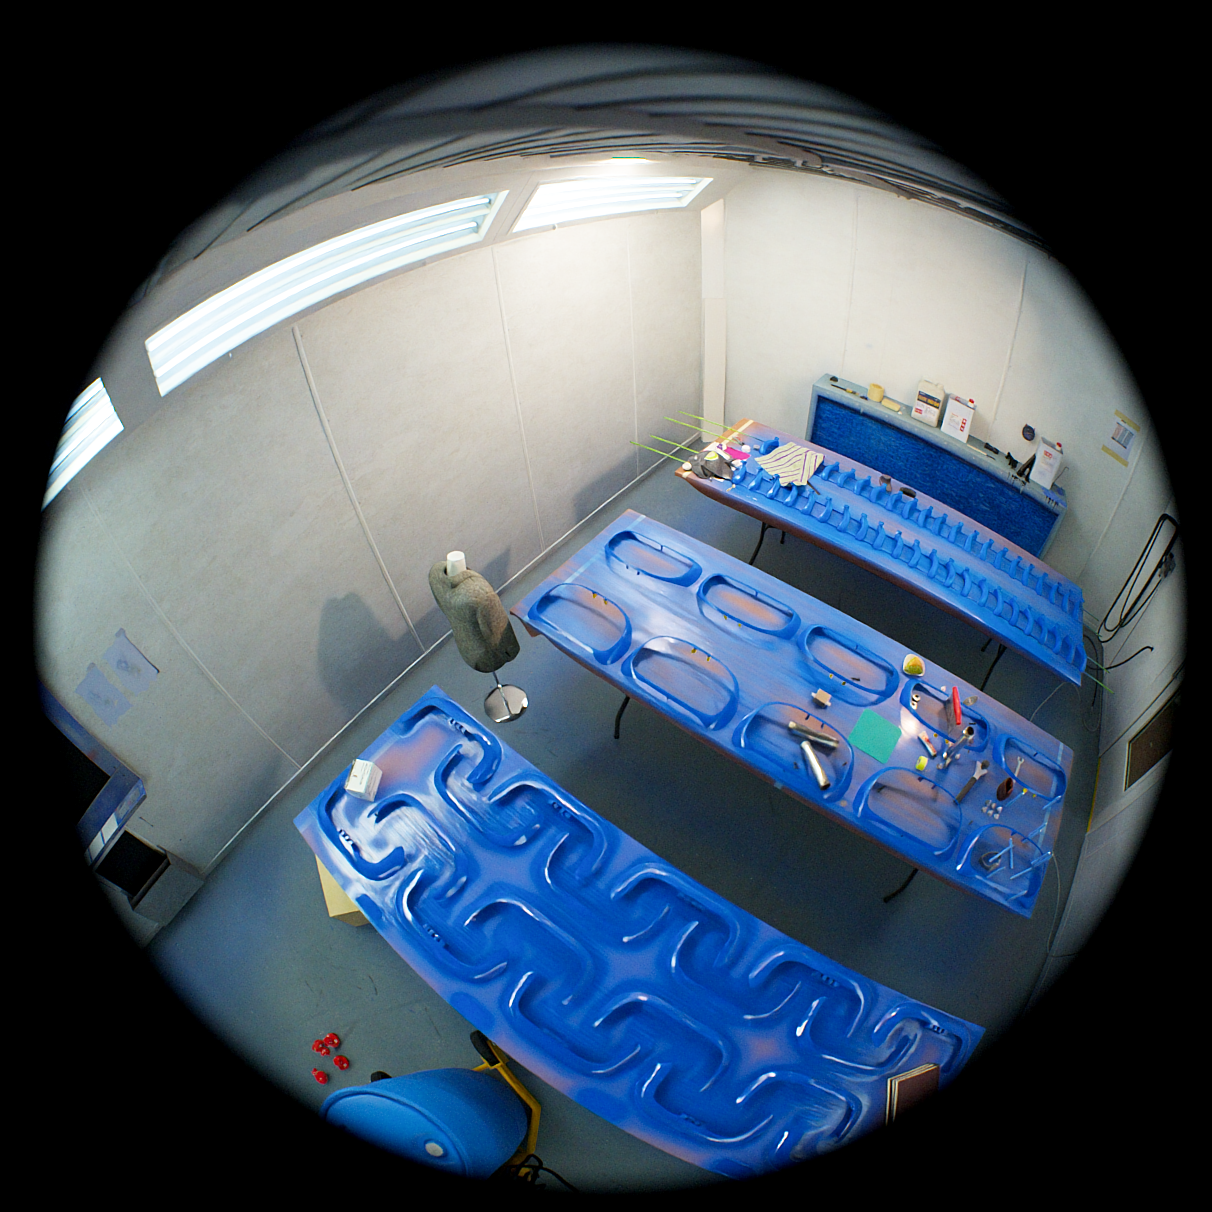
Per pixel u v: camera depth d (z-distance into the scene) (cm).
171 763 171.9
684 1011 117.0
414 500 242.3
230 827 214.2
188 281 78.7
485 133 40.0
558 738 264.1
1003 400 246.8
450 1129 80.3
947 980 157.3
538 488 312.4
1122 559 228.2
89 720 125.4
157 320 82.0
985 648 274.2
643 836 228.3
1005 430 258.9
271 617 200.8
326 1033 155.6
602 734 264.4
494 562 312.2
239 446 153.9
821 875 206.8
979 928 170.5
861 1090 88.0
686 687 190.2
